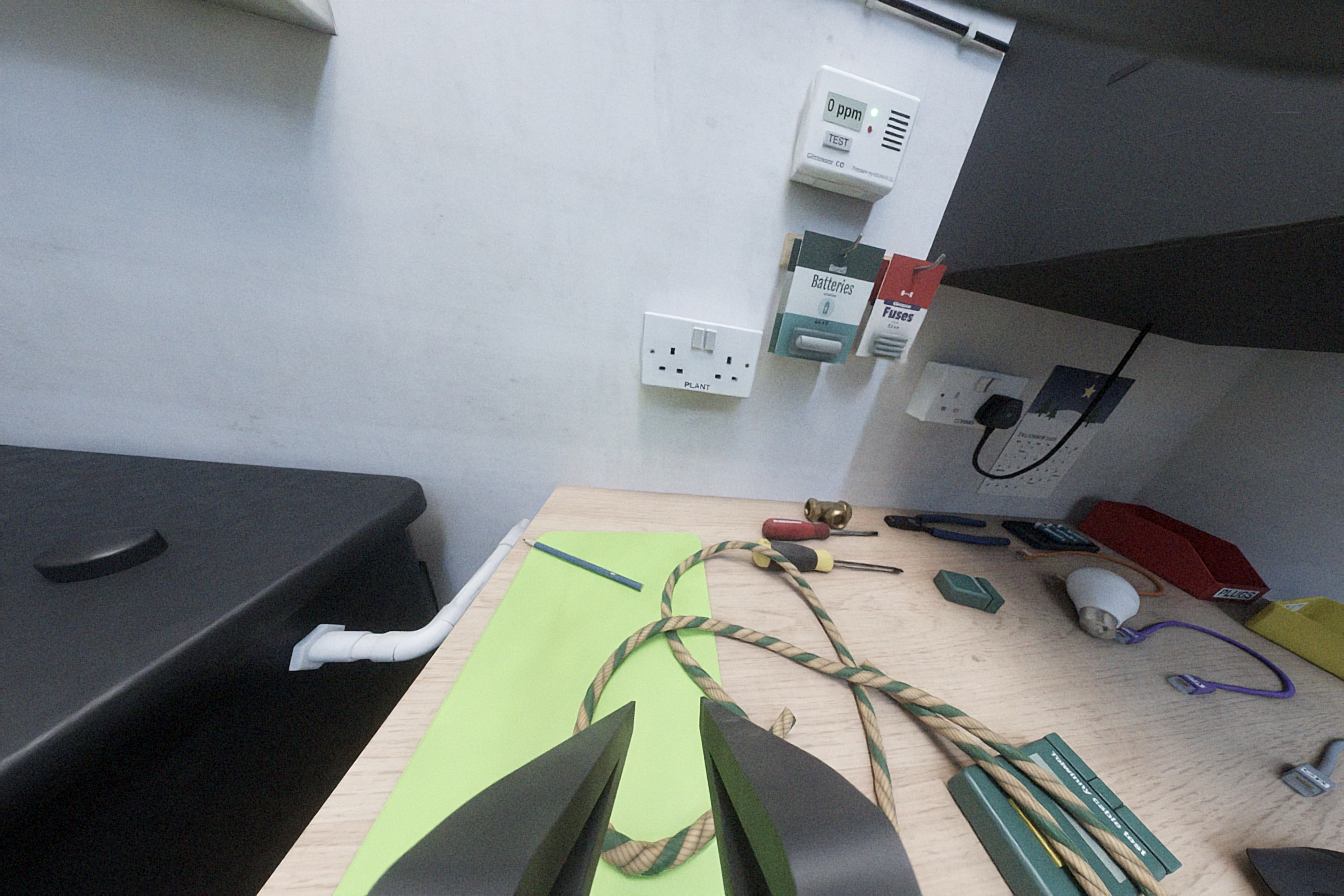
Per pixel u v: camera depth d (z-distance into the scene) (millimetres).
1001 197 280
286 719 254
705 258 338
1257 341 375
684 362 349
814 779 56
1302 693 304
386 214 292
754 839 53
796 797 52
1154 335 445
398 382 360
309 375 346
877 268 307
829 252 296
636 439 426
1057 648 312
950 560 424
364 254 304
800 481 491
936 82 293
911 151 315
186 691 183
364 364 347
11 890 142
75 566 200
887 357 359
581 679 219
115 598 198
